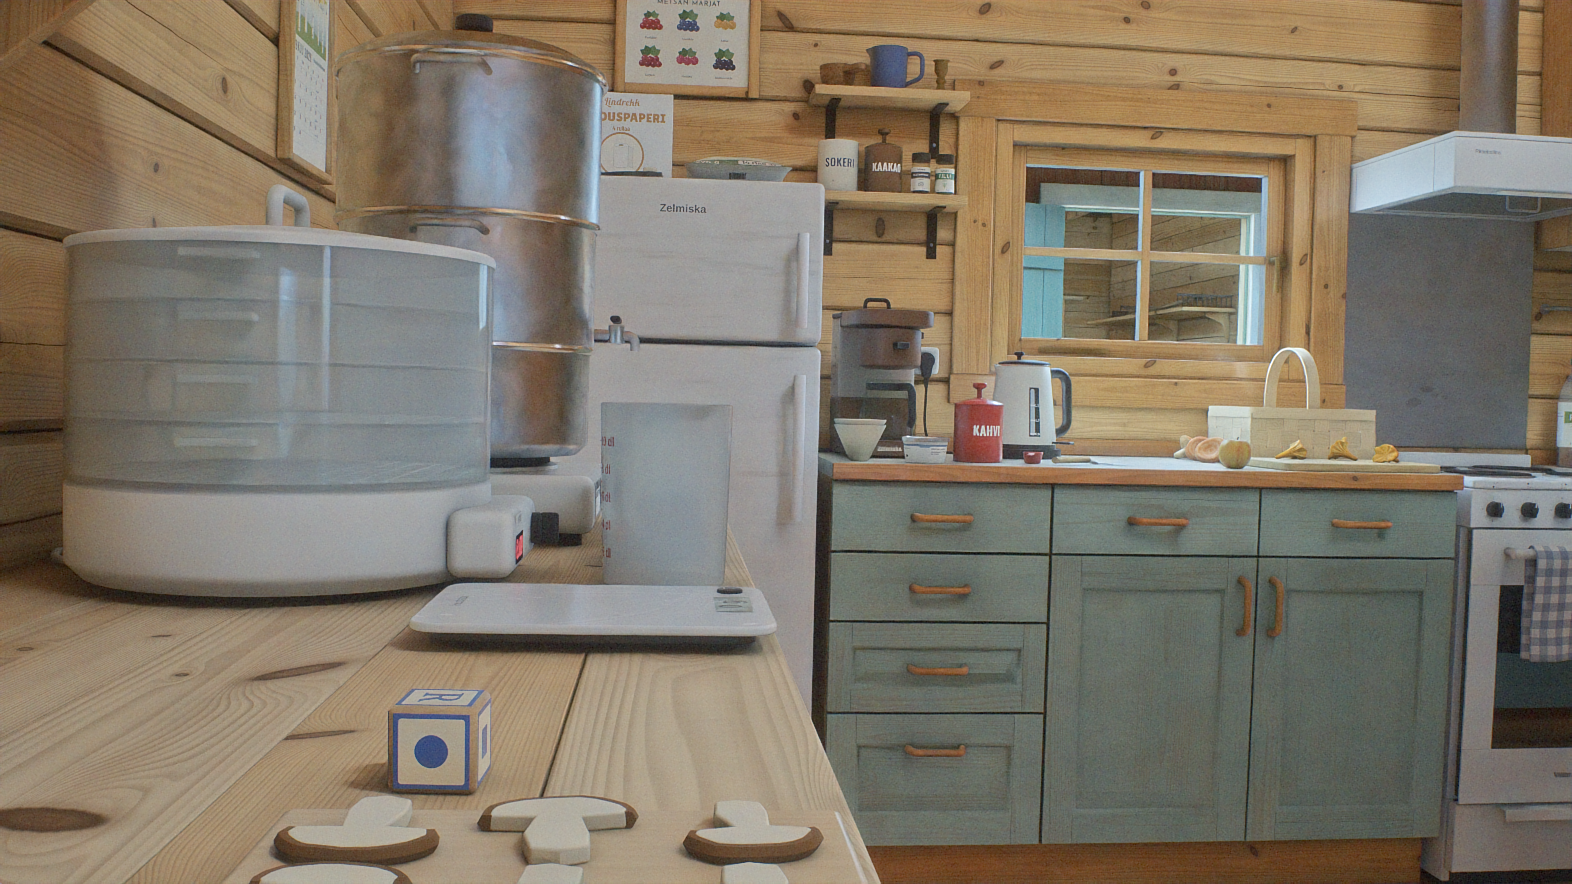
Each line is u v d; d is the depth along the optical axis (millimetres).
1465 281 3441
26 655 757
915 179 3194
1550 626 2791
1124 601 2807
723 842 419
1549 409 3482
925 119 3306
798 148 3282
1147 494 2797
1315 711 2851
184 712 641
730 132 3266
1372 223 3412
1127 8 3339
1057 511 2782
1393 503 2846
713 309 2671
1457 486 2836
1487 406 3460
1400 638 2861
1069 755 2805
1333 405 3408
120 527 933
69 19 1003
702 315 2669
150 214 1373
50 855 442
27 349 1111
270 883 373
